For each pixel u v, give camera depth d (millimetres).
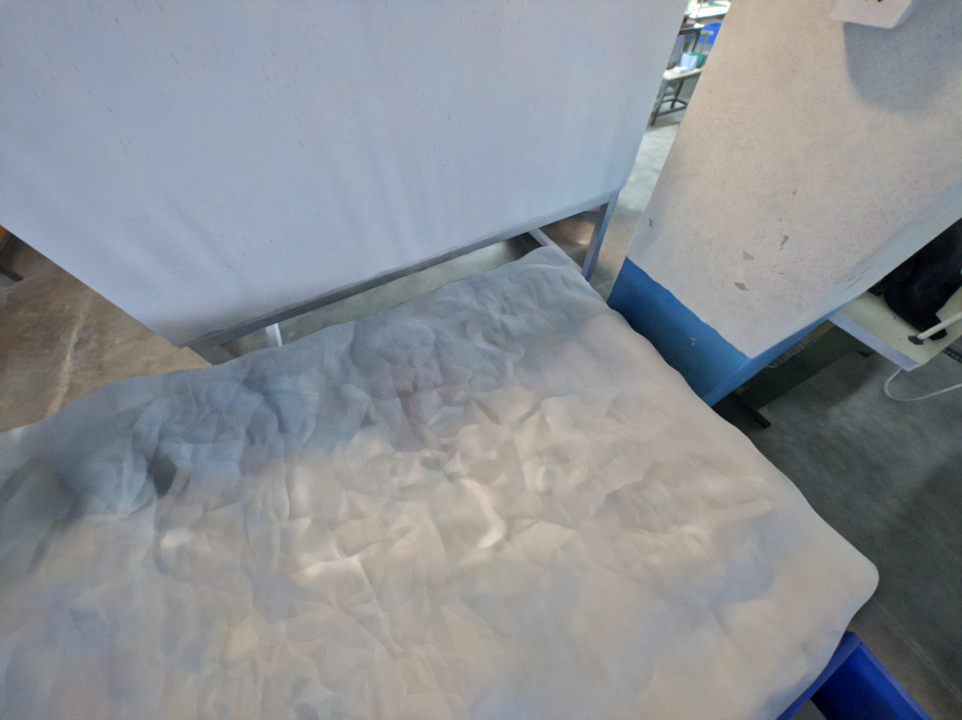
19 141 591
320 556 607
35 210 664
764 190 688
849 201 581
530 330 1009
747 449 799
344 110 794
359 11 684
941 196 492
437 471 758
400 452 787
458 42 810
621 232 2624
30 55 536
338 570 595
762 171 678
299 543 614
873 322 1076
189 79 639
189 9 581
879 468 1517
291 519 636
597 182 1406
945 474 1496
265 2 617
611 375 905
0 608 531
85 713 515
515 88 956
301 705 506
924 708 1071
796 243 674
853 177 565
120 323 2146
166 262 836
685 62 3587
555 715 538
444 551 645
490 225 1293
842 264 622
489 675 546
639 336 1001
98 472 658
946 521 1386
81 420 714
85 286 2366
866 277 764
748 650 595
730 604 628
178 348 2014
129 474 677
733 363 912
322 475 704
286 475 684
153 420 746
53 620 533
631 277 1135
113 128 637
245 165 776
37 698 511
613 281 2291
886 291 1116
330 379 903
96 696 525
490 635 573
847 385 1775
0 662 507
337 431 802
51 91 570
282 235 929
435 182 1046
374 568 611
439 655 561
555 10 866
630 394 866
